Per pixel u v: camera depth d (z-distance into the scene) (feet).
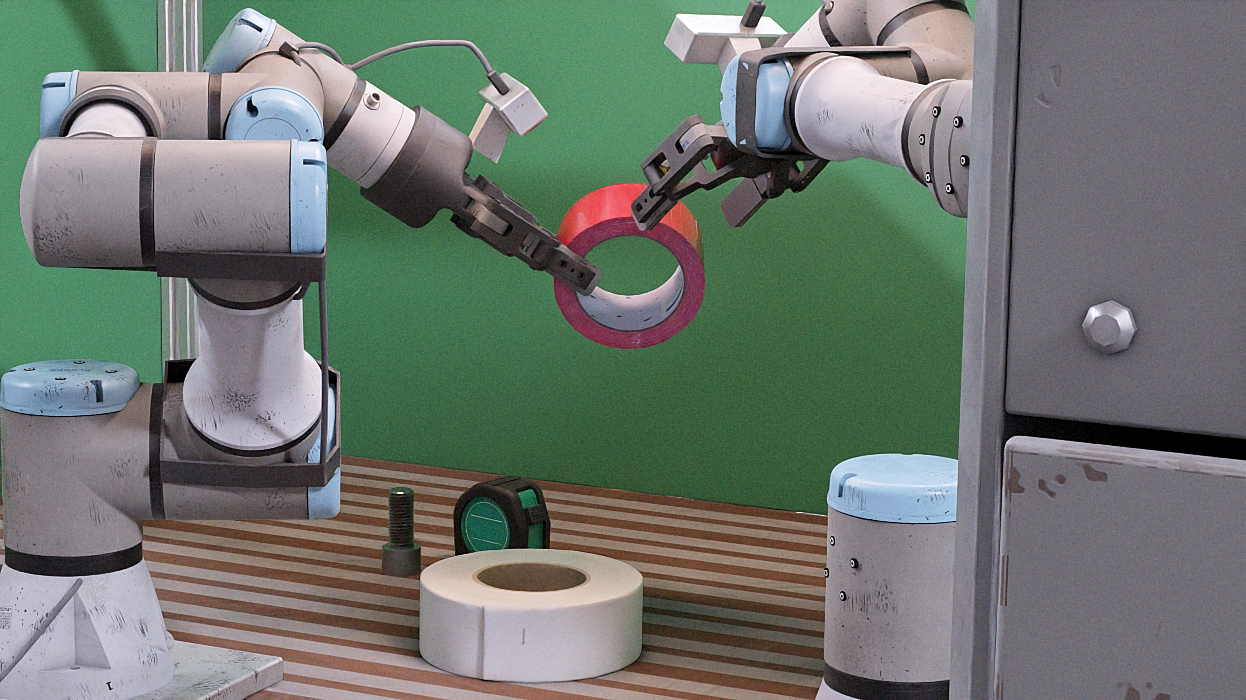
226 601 7.198
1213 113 1.397
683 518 8.070
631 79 8.149
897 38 6.086
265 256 5.656
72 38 8.278
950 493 5.398
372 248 8.585
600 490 8.369
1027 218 1.444
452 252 8.476
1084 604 1.440
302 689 6.522
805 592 7.360
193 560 7.564
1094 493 1.429
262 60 6.463
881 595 5.425
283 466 6.156
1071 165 1.430
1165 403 1.430
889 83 5.609
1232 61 1.389
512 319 8.430
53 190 5.584
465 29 8.339
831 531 5.507
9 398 6.202
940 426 7.937
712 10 8.014
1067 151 1.430
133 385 6.256
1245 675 1.412
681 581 7.442
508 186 8.364
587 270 6.756
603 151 8.221
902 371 7.957
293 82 6.349
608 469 8.381
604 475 8.390
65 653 6.234
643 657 6.798
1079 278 1.438
